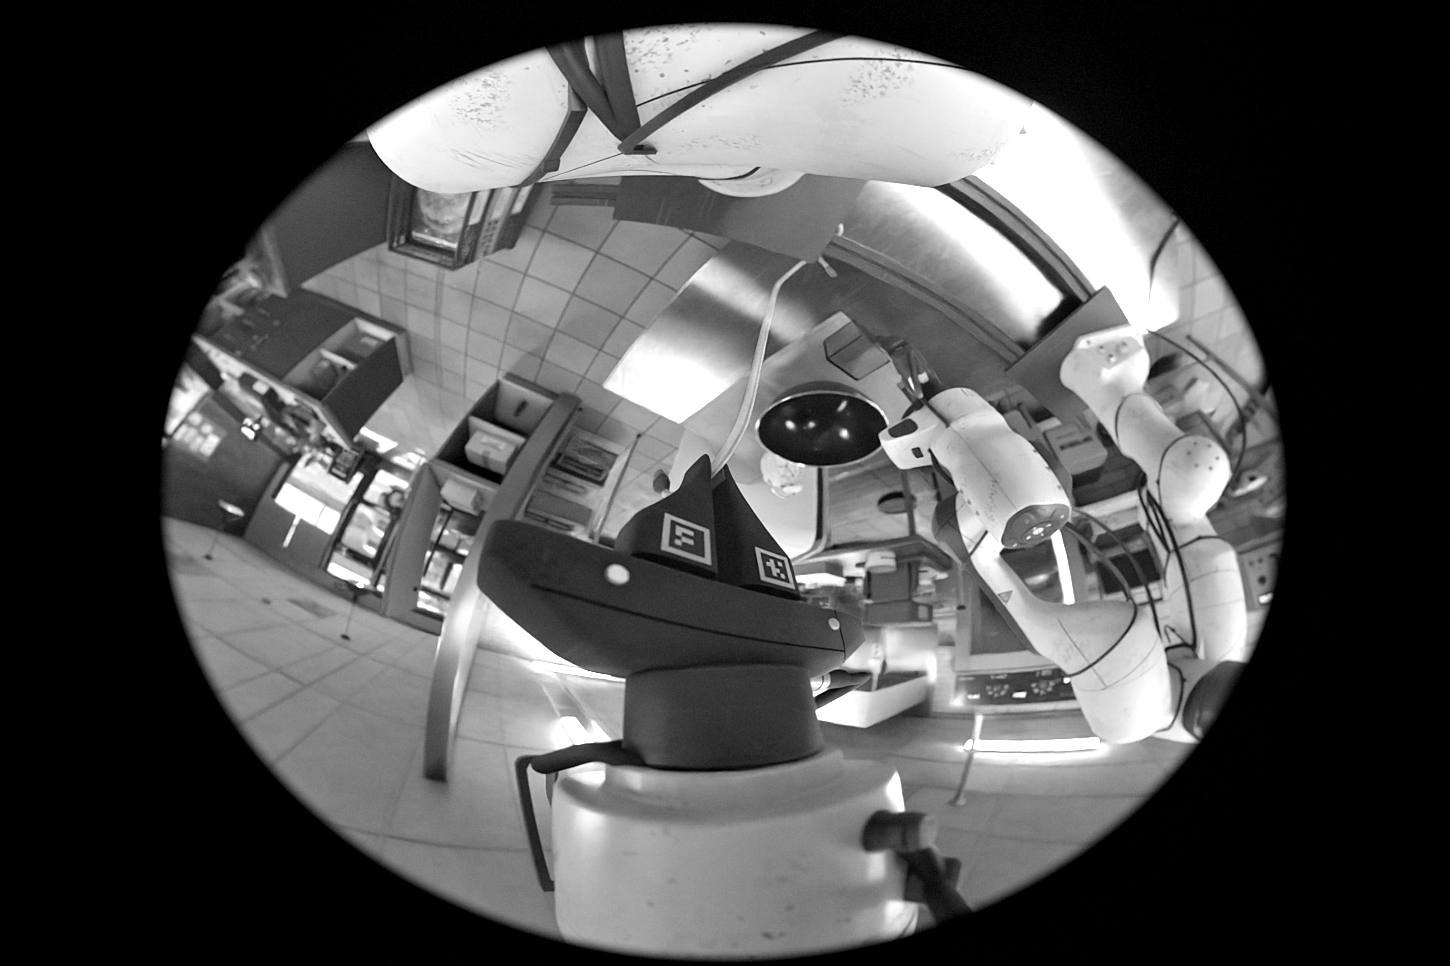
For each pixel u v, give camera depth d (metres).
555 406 1.822
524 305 1.218
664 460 2.604
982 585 0.262
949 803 0.733
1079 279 0.177
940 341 0.432
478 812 0.446
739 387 0.647
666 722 0.053
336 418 0.998
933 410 0.250
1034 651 0.189
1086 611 0.155
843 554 1.676
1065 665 0.147
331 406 0.903
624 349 1.527
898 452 0.300
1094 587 0.930
